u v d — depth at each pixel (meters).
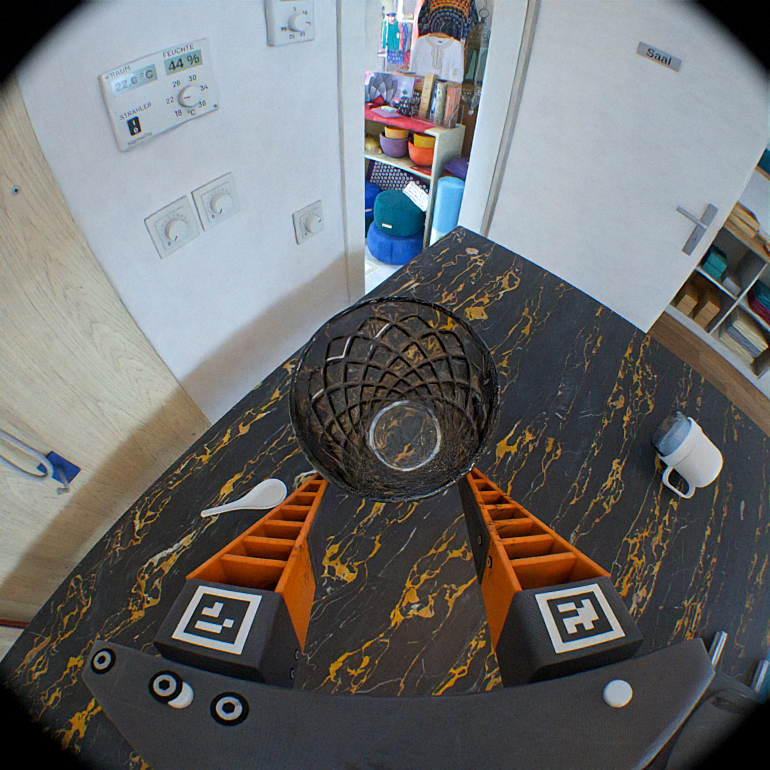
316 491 0.138
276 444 0.590
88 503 0.558
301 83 0.473
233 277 0.652
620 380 0.693
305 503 0.128
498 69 0.973
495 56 0.935
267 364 0.910
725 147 0.631
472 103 1.260
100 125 0.275
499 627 0.081
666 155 0.814
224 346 0.740
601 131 0.921
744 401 1.793
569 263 1.411
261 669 0.056
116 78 0.236
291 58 0.421
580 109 0.910
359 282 1.017
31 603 0.457
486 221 1.566
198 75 0.320
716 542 0.487
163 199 0.431
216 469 0.558
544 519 0.534
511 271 0.864
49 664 0.306
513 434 0.617
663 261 1.087
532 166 1.209
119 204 0.374
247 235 0.617
